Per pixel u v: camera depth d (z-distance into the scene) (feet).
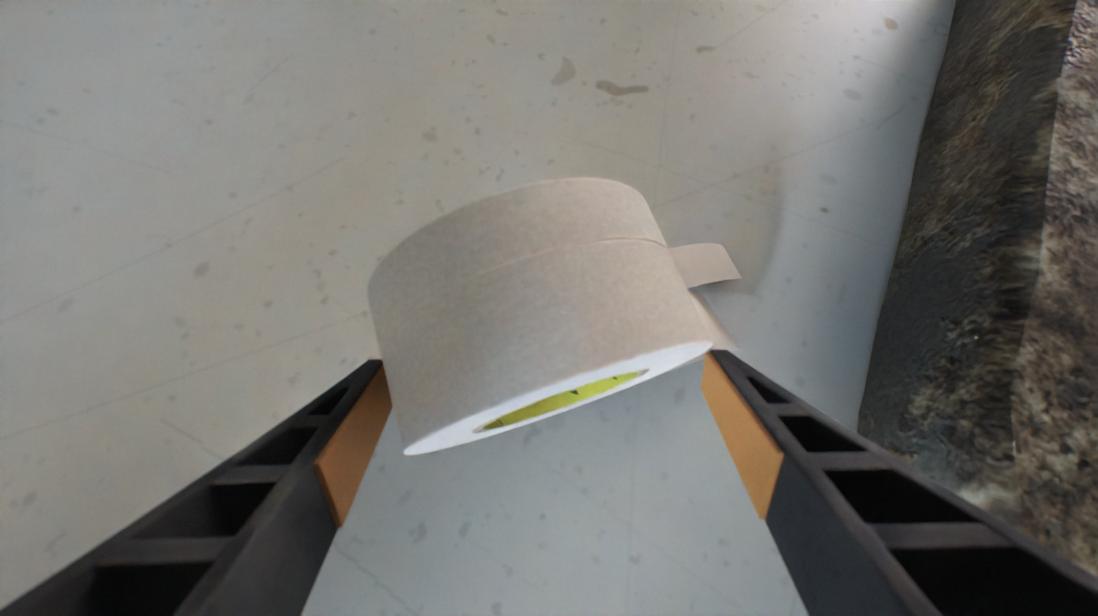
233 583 0.179
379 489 0.417
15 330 0.455
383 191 0.517
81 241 0.487
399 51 0.582
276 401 0.440
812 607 0.212
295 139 0.536
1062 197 0.363
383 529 0.407
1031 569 0.174
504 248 0.242
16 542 0.397
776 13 0.621
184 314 0.465
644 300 0.248
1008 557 0.180
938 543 0.179
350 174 0.523
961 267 0.393
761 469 0.252
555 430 0.438
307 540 0.231
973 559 0.181
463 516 0.412
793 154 0.548
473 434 0.339
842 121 0.565
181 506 0.214
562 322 0.229
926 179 0.499
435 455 0.428
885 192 0.534
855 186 0.536
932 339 0.387
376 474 0.421
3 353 0.448
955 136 0.486
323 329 0.464
